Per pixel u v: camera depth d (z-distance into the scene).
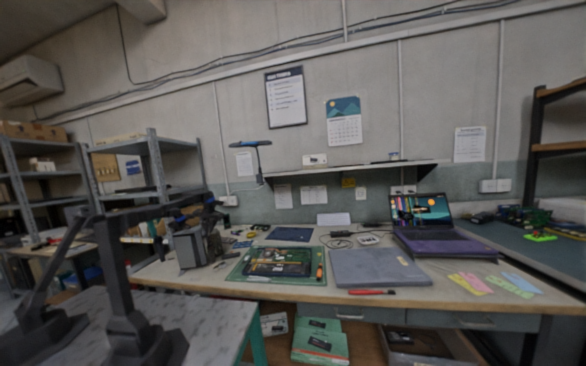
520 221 0.808
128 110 1.416
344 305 0.554
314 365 0.696
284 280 0.621
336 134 1.099
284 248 0.850
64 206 1.827
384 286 0.533
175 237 0.709
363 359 0.699
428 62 0.931
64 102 1.569
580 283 0.440
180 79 1.266
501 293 0.454
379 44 0.967
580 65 0.792
